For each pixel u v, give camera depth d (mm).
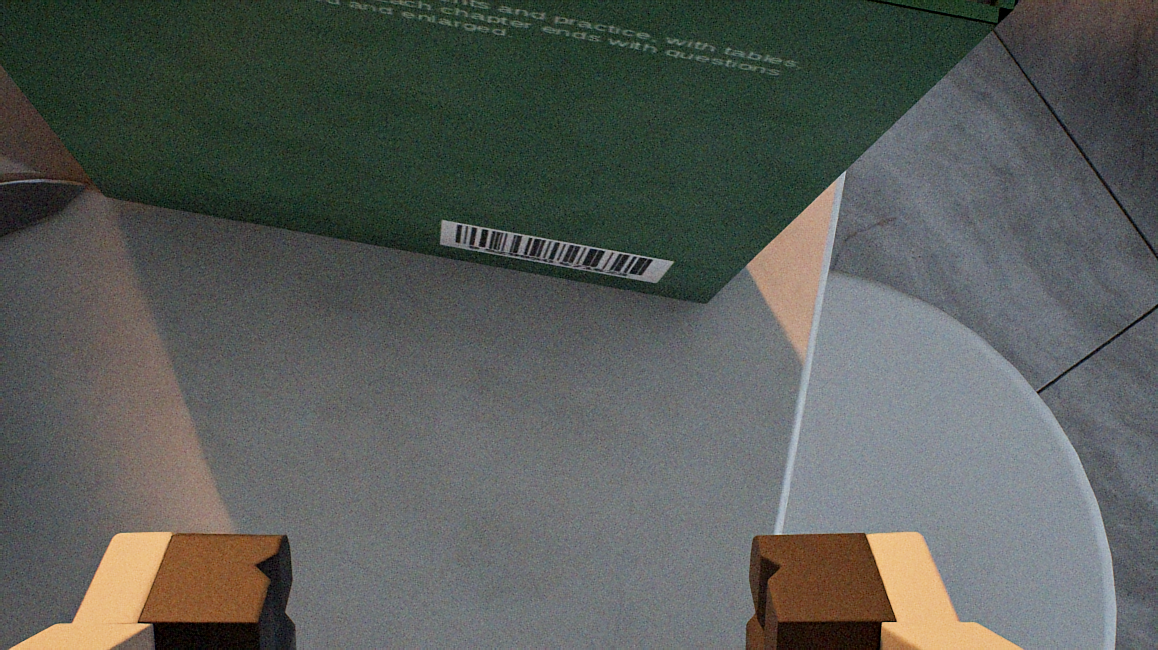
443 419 415
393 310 418
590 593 412
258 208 398
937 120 1242
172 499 406
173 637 135
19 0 269
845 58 234
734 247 358
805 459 740
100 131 347
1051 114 1252
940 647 132
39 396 407
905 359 750
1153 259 1242
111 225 415
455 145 313
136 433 408
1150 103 1260
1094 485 1212
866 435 744
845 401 745
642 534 415
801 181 299
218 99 308
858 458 743
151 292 413
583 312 422
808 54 234
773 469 421
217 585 140
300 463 410
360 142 322
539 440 417
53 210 412
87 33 280
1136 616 1200
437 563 410
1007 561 741
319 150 333
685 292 414
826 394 745
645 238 363
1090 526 745
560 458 416
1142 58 1265
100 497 405
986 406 750
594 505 415
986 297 1226
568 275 417
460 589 409
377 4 243
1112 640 740
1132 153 1253
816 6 216
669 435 420
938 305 1221
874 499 741
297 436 411
